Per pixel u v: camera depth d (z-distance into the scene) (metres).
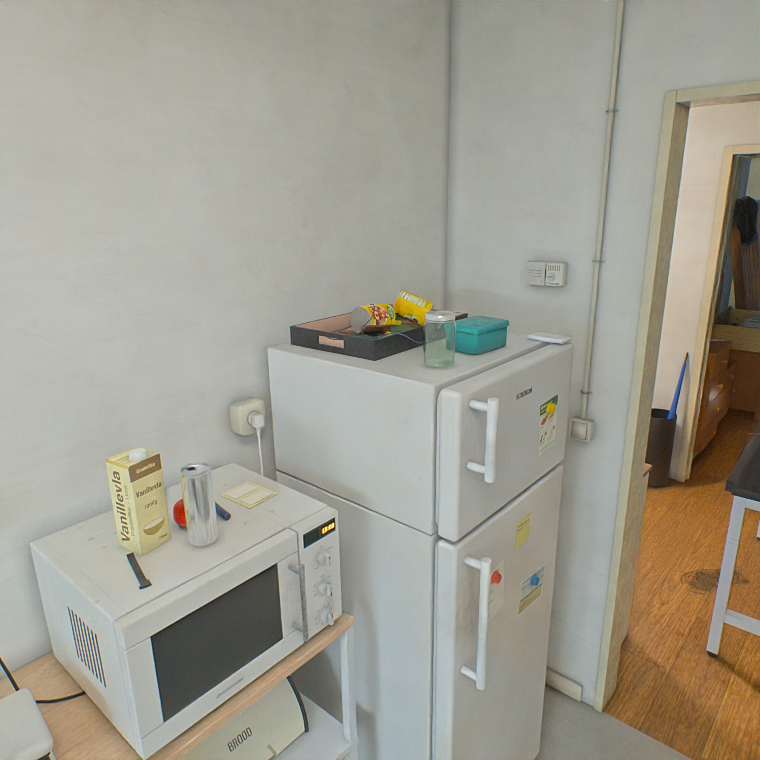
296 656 1.258
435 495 1.280
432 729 1.467
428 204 2.012
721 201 3.380
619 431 1.875
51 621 1.197
